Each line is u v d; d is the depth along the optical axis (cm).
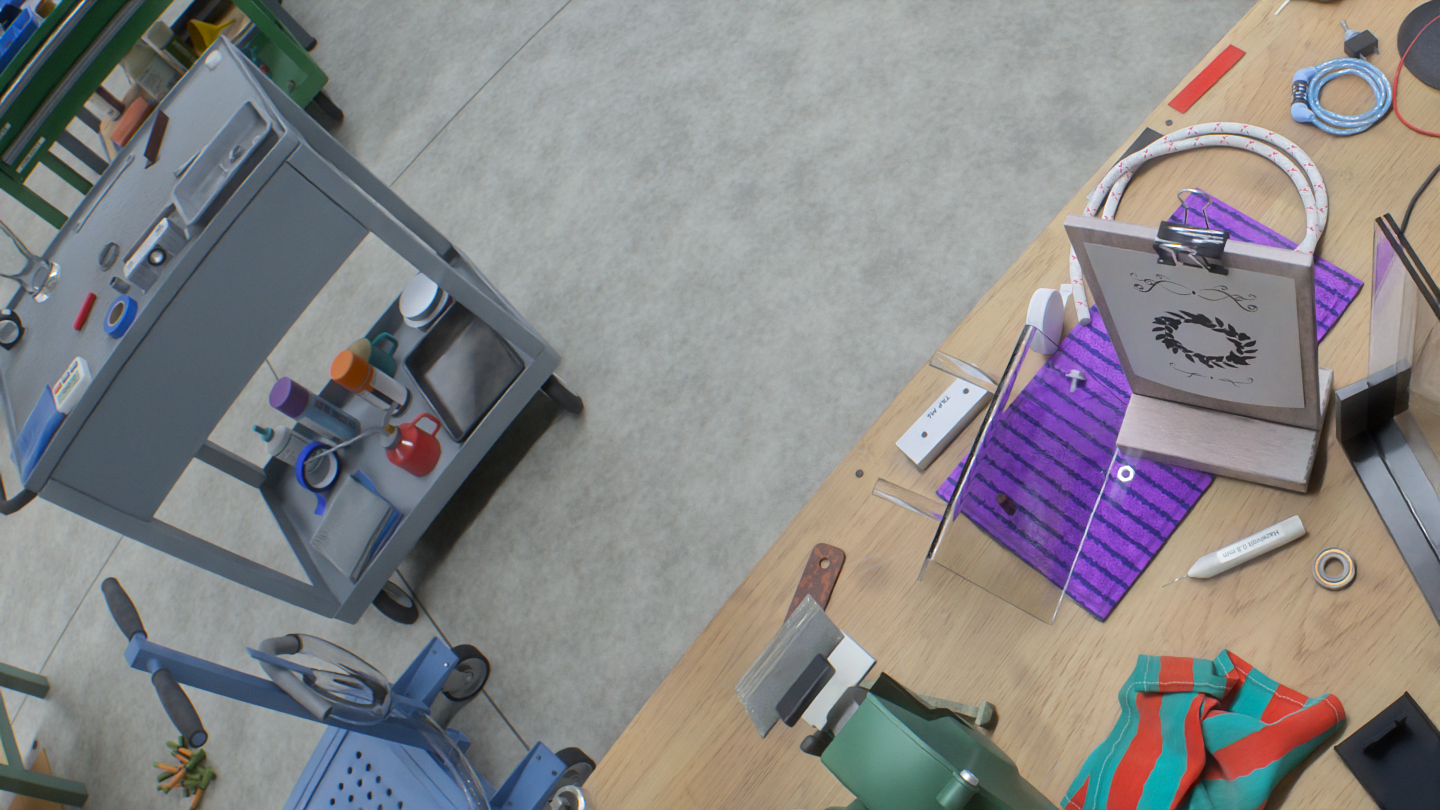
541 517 186.6
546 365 179.8
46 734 174.0
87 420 105.1
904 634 79.9
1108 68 217.4
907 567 82.1
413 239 143.6
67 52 161.1
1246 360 72.4
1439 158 93.4
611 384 197.2
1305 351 69.8
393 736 138.7
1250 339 69.7
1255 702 75.8
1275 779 71.0
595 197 217.5
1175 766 72.6
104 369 104.9
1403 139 94.6
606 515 185.7
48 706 177.1
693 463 188.5
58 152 266.3
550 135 227.4
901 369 192.6
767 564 83.1
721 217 211.2
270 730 172.1
